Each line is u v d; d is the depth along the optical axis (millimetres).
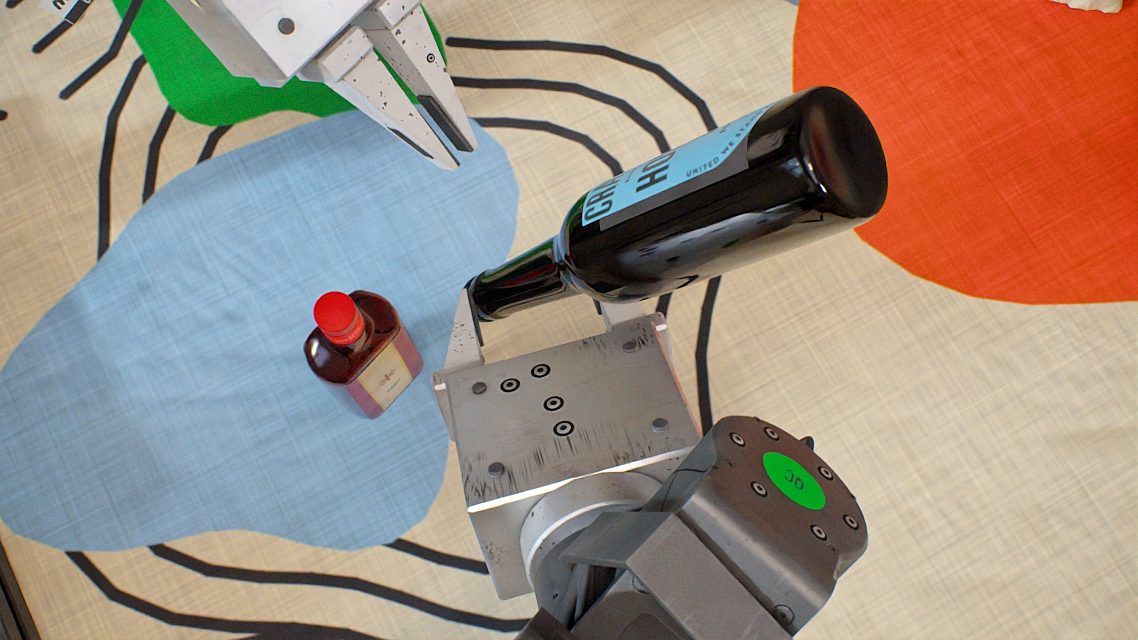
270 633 656
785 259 722
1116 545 680
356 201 726
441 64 470
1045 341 712
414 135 470
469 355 500
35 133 733
